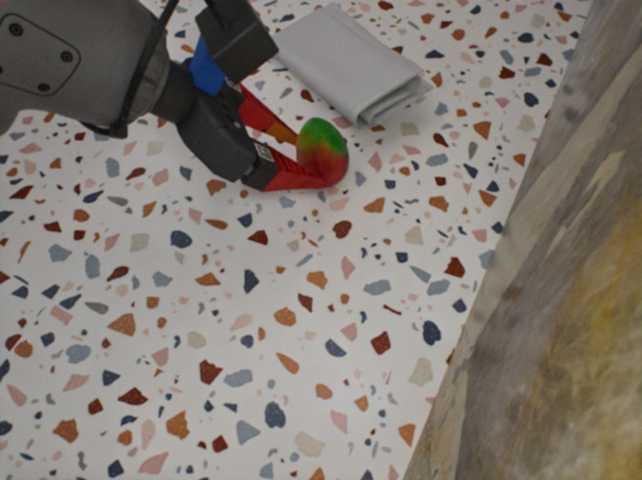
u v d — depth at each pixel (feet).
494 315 1.166
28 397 1.382
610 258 0.679
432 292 1.515
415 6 2.119
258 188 1.233
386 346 1.439
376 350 1.434
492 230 1.612
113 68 0.888
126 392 1.386
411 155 1.755
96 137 1.807
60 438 1.331
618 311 0.585
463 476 0.835
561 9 2.103
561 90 1.798
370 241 1.598
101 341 1.454
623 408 0.480
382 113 1.658
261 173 1.187
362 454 1.306
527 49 1.993
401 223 1.628
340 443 1.319
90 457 1.309
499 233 1.607
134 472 1.291
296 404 1.367
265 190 1.260
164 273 1.553
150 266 1.565
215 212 1.654
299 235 1.611
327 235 1.610
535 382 0.728
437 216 1.639
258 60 1.056
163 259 1.576
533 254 1.087
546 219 1.122
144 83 0.967
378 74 1.650
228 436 1.330
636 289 0.568
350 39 1.778
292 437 1.328
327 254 1.578
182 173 1.729
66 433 1.337
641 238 0.617
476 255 1.571
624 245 0.655
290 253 1.581
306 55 1.794
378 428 1.336
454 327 1.463
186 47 2.018
